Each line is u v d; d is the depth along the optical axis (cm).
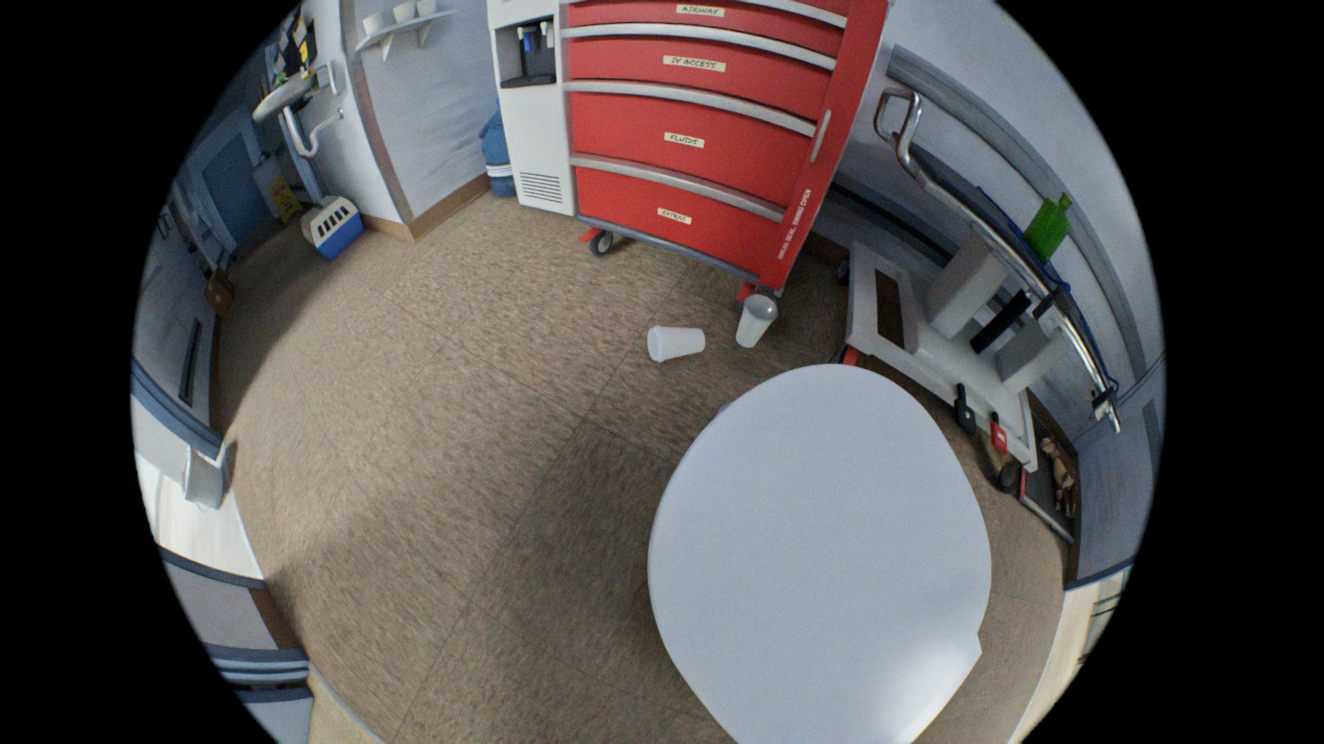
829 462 24.0
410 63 48.2
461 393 72.8
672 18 30.9
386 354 77.3
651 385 77.0
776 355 83.7
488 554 55.0
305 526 47.5
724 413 26.0
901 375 83.9
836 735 11.2
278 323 82.9
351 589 43.4
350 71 30.4
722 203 64.4
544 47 58.9
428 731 27.7
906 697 11.7
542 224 109.2
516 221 110.6
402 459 62.7
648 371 78.9
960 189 27.9
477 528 57.5
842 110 32.1
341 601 40.6
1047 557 42.2
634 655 47.1
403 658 38.0
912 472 23.5
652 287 93.5
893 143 46.5
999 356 61.0
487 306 87.3
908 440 25.3
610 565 56.5
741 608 18.3
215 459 41.4
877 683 13.5
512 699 38.7
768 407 26.5
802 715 13.1
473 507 59.6
